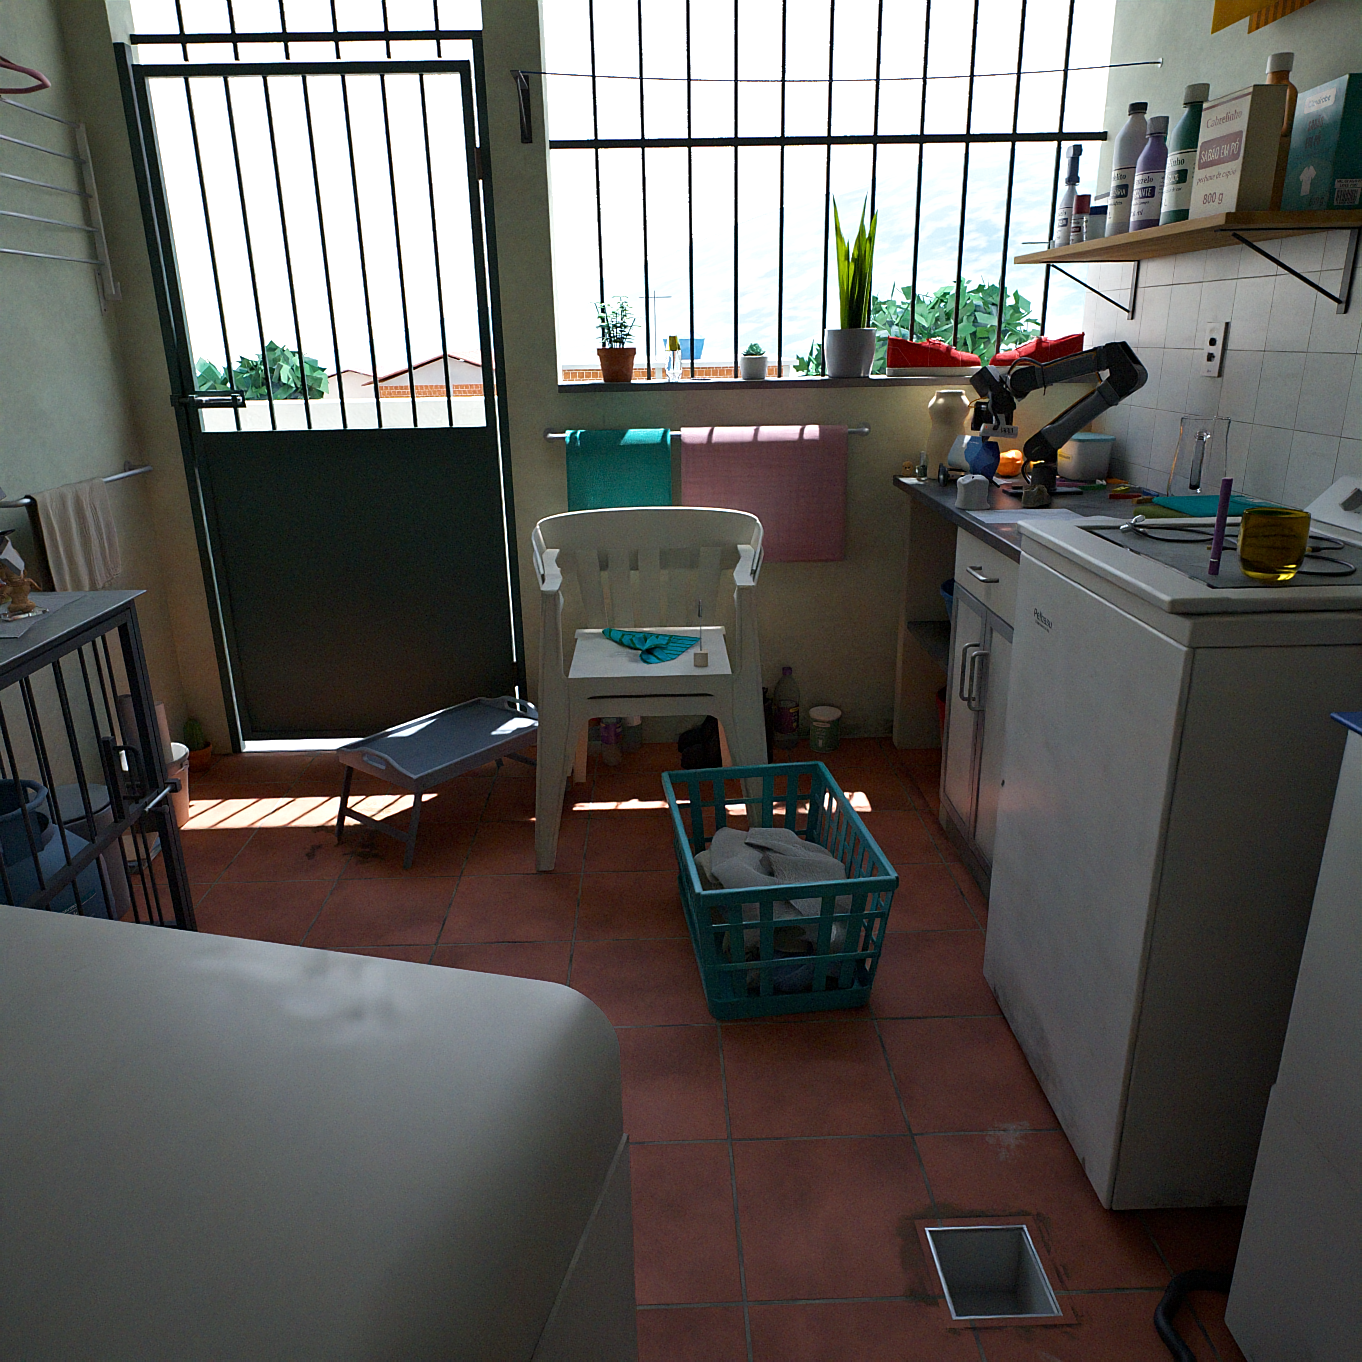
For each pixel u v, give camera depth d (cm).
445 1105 53.8
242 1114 53.5
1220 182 185.2
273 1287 43.7
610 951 221.3
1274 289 213.8
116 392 288.3
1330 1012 109.6
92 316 276.8
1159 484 264.6
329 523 309.8
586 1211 59.5
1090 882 152.5
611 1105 63.2
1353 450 190.8
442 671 325.6
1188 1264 145.2
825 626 322.4
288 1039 59.2
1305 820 130.7
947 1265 153.3
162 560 310.9
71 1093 55.2
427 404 452.3
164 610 313.2
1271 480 216.4
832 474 297.0
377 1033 59.5
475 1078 55.8
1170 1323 134.5
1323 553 148.2
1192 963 137.1
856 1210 155.1
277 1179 49.3
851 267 289.6
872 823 276.4
